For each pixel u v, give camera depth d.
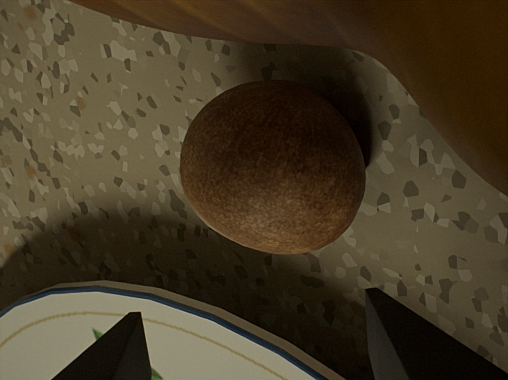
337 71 0.180
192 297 0.223
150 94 0.208
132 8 0.103
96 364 0.141
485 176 0.099
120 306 0.212
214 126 0.171
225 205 0.169
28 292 0.257
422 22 0.092
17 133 0.238
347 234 0.192
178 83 0.203
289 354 0.188
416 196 0.180
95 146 0.224
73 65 0.219
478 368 0.130
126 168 0.221
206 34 0.109
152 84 0.207
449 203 0.176
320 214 0.169
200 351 0.203
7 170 0.246
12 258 0.258
